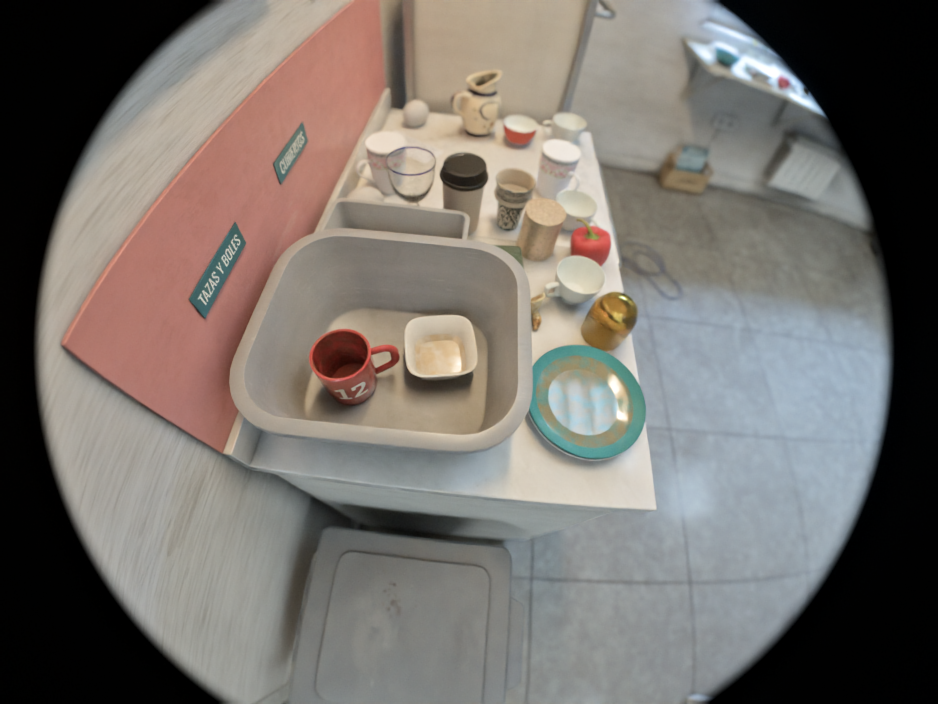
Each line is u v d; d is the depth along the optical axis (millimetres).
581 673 1076
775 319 1918
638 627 1153
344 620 634
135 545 309
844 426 1595
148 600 317
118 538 286
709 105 2092
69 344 230
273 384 480
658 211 2318
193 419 391
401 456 530
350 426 396
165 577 351
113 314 272
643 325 1823
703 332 1828
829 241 2382
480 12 828
